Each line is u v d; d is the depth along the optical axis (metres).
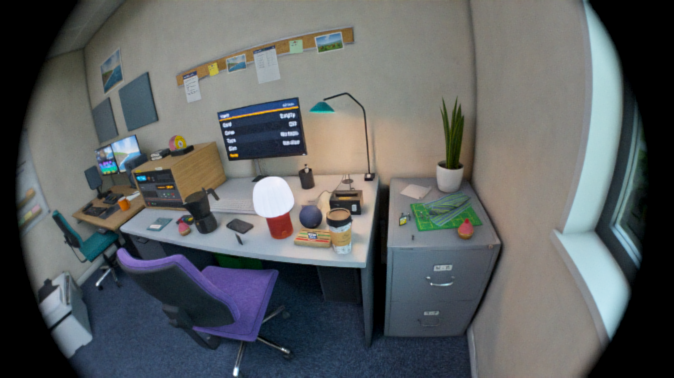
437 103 1.187
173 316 0.688
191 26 1.230
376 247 1.288
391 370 1.013
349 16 1.070
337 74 1.239
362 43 1.129
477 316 1.022
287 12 1.114
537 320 0.483
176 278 0.597
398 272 0.957
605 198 0.357
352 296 1.120
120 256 0.603
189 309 0.716
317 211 0.996
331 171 1.523
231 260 1.547
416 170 1.393
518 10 0.483
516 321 0.614
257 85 1.359
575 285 0.346
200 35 1.255
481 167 1.134
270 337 1.284
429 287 0.964
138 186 1.362
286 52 1.220
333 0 1.040
